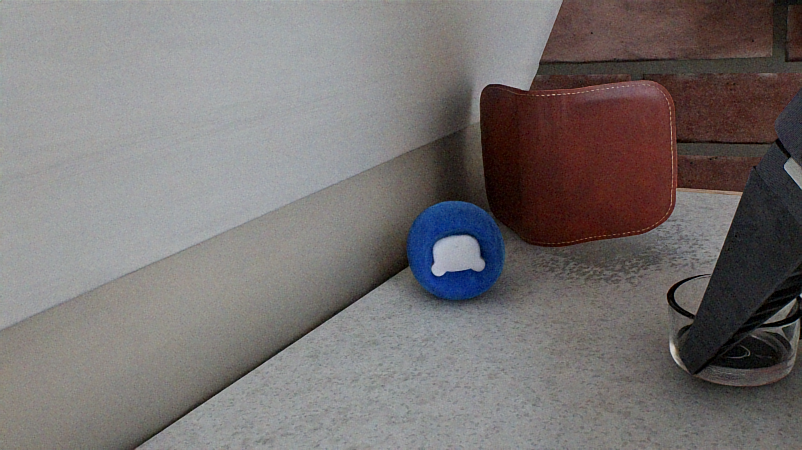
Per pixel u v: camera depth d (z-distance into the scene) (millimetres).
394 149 484
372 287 481
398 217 500
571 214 481
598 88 459
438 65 475
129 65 259
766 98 549
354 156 441
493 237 403
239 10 293
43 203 258
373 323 403
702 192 574
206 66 293
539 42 618
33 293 276
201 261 353
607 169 474
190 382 354
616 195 481
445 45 468
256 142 349
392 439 296
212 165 330
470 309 408
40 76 231
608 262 454
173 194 317
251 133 342
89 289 302
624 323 373
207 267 356
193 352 354
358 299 469
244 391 345
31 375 282
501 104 502
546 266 457
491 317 396
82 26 234
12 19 212
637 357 338
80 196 271
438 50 464
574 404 306
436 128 525
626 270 437
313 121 383
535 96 458
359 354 370
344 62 379
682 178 607
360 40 381
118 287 313
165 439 311
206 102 305
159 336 335
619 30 595
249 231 379
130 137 278
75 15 230
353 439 298
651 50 585
